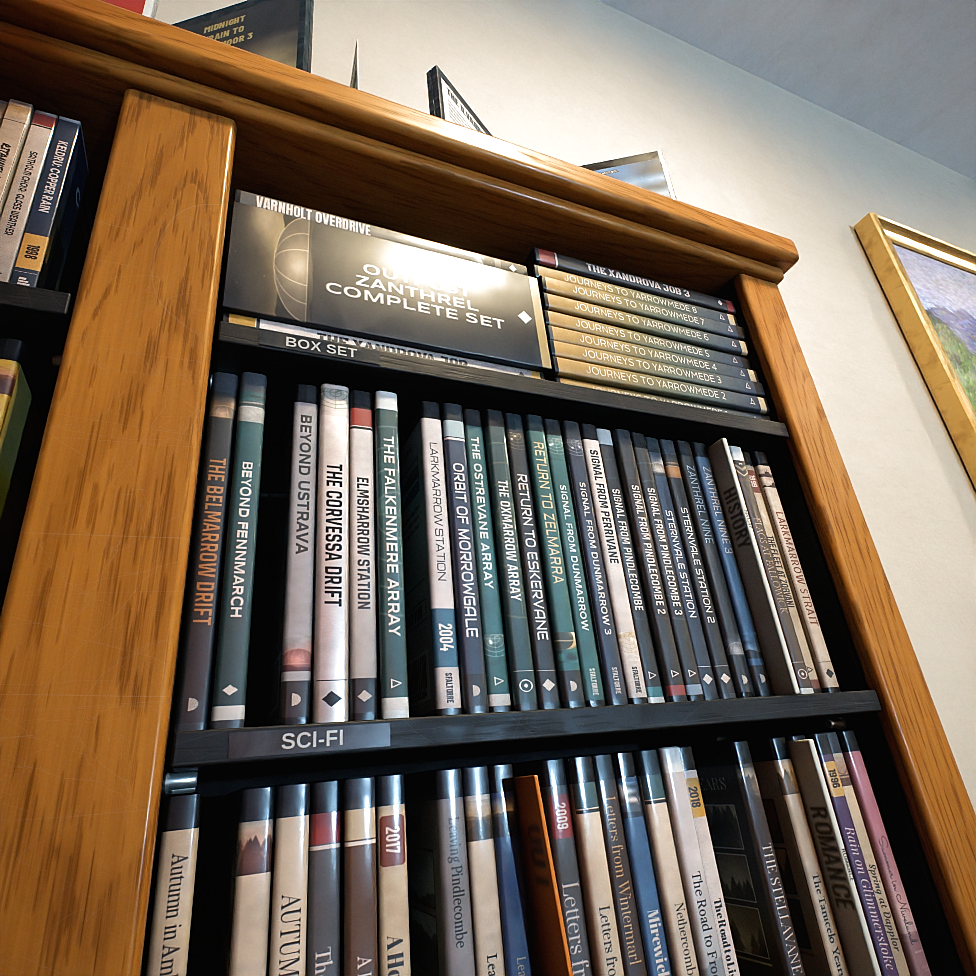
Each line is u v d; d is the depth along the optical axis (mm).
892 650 398
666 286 491
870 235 1126
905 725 374
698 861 297
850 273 1079
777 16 1190
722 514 410
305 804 243
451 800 266
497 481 346
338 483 308
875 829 350
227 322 309
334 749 246
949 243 1214
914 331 1038
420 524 329
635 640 338
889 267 1088
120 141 324
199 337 295
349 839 244
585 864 278
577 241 475
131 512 250
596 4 1126
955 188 1504
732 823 335
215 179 339
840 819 341
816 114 1338
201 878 349
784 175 1141
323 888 236
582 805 288
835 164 1262
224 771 279
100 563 238
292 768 318
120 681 224
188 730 241
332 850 243
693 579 380
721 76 1217
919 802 356
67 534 237
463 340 375
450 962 241
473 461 349
